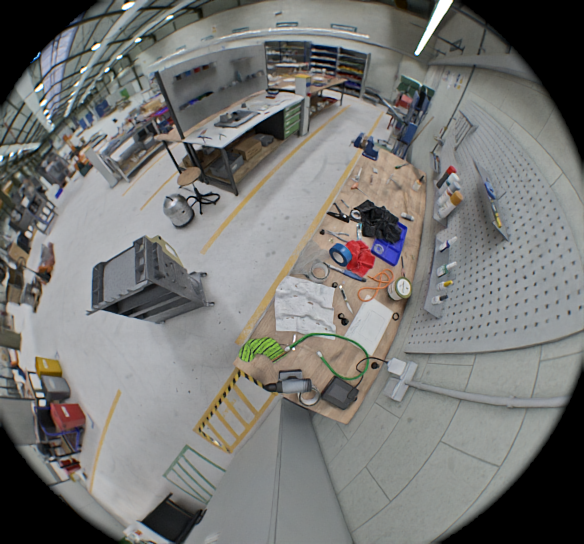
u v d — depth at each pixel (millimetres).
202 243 2190
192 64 1065
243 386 1577
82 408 1183
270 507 216
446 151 951
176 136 1847
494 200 345
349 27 1952
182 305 1542
